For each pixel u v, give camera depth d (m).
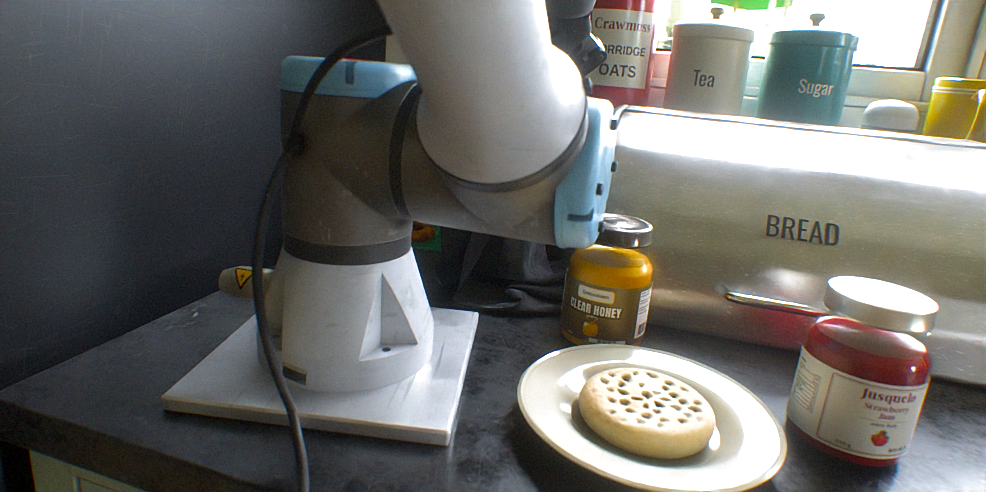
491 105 0.257
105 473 0.345
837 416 0.362
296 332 0.381
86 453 0.346
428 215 0.362
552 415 0.368
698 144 0.585
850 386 0.355
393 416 0.364
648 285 0.479
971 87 0.706
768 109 0.779
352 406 0.370
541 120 0.280
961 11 0.782
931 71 0.808
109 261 0.481
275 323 0.410
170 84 0.512
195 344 0.450
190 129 0.541
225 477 0.316
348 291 0.381
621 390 0.394
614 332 0.477
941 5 0.802
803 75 0.741
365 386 0.388
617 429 0.353
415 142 0.340
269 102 0.641
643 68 0.822
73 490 0.393
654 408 0.374
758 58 0.888
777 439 0.359
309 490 0.311
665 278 0.537
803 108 0.749
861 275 0.495
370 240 0.382
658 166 0.570
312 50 0.700
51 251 0.433
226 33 0.565
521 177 0.292
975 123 0.687
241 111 0.601
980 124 0.685
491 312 0.554
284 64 0.364
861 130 0.658
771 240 0.518
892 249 0.494
